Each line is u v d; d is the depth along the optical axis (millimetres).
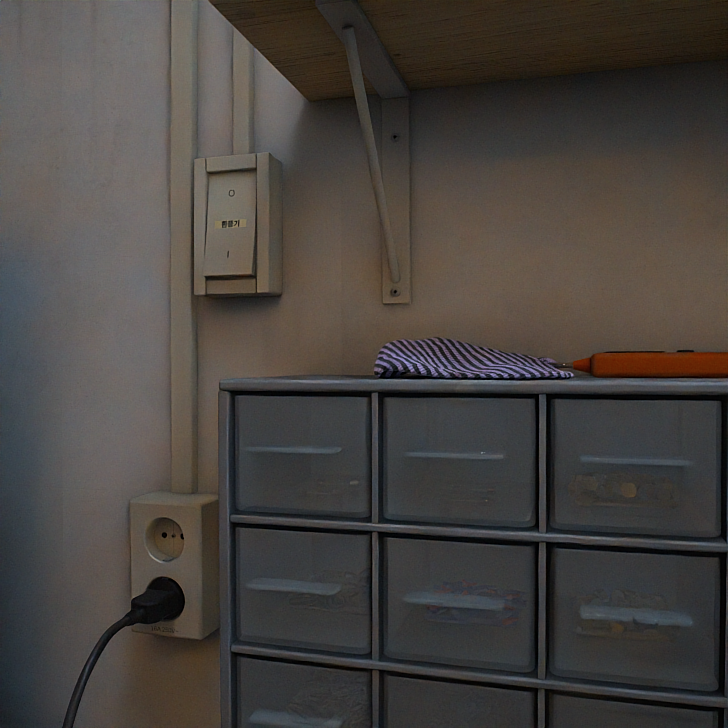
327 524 447
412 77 564
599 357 474
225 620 467
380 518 446
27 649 705
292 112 623
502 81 573
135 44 666
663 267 541
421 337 593
